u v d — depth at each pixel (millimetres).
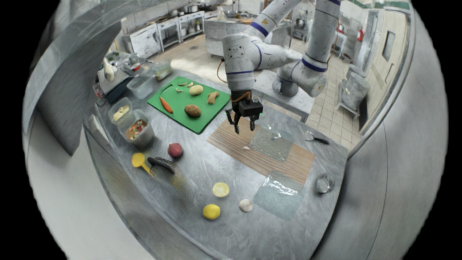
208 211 434
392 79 913
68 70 75
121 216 155
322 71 687
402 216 75
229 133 696
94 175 171
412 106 163
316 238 381
